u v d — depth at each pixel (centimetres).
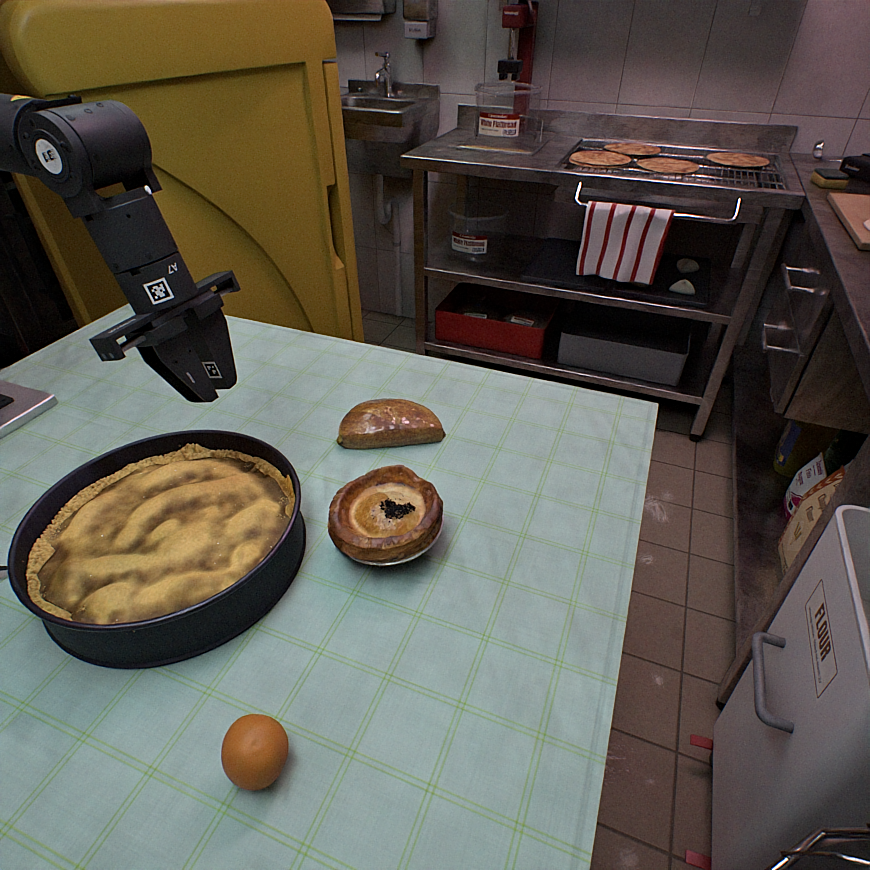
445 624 55.0
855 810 69.0
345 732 47.0
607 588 58.5
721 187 158.2
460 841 41.0
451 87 220.7
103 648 49.6
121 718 47.8
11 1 93.0
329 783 44.0
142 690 49.7
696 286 196.9
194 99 117.3
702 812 114.9
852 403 125.8
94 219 44.5
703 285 197.6
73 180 42.6
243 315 149.5
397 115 199.0
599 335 233.7
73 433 78.5
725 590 157.7
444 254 220.9
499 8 198.2
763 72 183.8
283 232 146.7
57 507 60.8
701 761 122.6
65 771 44.6
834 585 76.1
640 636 146.3
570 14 193.9
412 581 59.0
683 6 182.0
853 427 128.7
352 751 45.8
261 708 48.5
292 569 58.8
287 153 138.6
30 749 45.8
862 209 136.0
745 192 156.4
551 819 42.1
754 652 87.6
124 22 101.7
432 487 61.4
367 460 74.2
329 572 59.9
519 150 187.5
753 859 86.0
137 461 67.3
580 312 243.2
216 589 52.8
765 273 210.3
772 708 87.9
